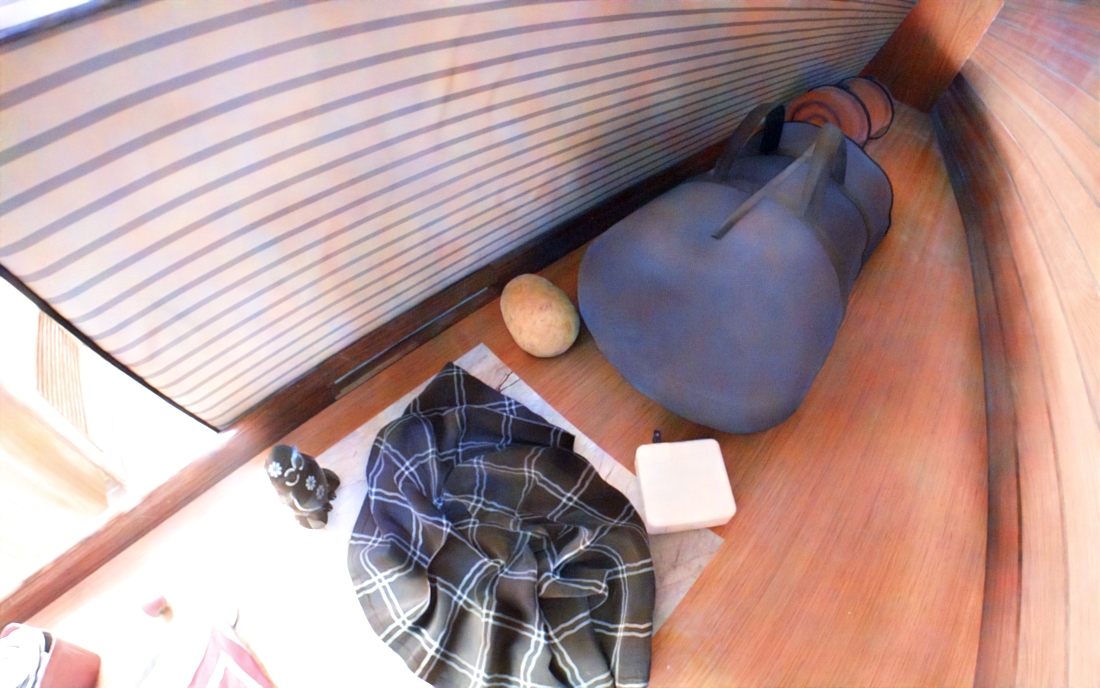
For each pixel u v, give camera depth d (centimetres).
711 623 27.3
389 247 31.6
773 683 23.8
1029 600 24.9
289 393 29.8
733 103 72.8
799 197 44.5
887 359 52.6
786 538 33.7
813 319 36.9
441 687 19.0
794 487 37.8
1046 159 62.9
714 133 77.9
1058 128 62.6
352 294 31.3
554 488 31.1
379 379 37.7
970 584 30.5
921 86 147.2
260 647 15.7
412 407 35.3
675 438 40.3
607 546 28.8
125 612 11.3
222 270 18.2
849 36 96.4
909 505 37.2
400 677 18.7
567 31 30.1
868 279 65.0
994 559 32.0
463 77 25.7
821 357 38.9
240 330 22.0
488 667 20.3
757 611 28.4
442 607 22.8
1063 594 22.3
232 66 12.6
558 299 42.4
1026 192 65.4
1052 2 80.9
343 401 34.6
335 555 23.9
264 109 15.4
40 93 5.3
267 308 23.4
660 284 34.3
